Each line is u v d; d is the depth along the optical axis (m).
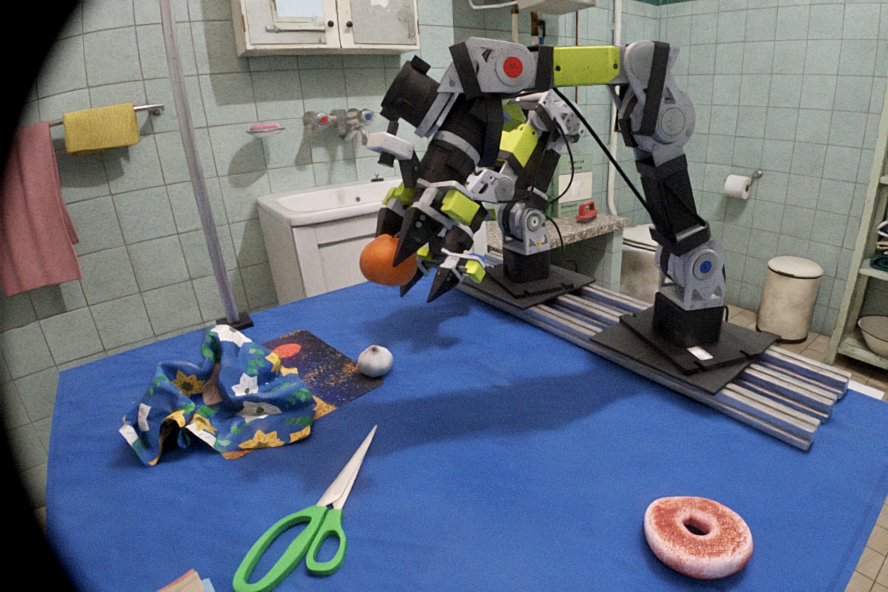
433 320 0.859
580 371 0.685
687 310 0.633
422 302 0.938
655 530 0.398
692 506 0.420
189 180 1.312
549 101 0.800
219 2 1.212
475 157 0.499
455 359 0.726
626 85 0.576
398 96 0.461
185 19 1.171
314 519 0.428
